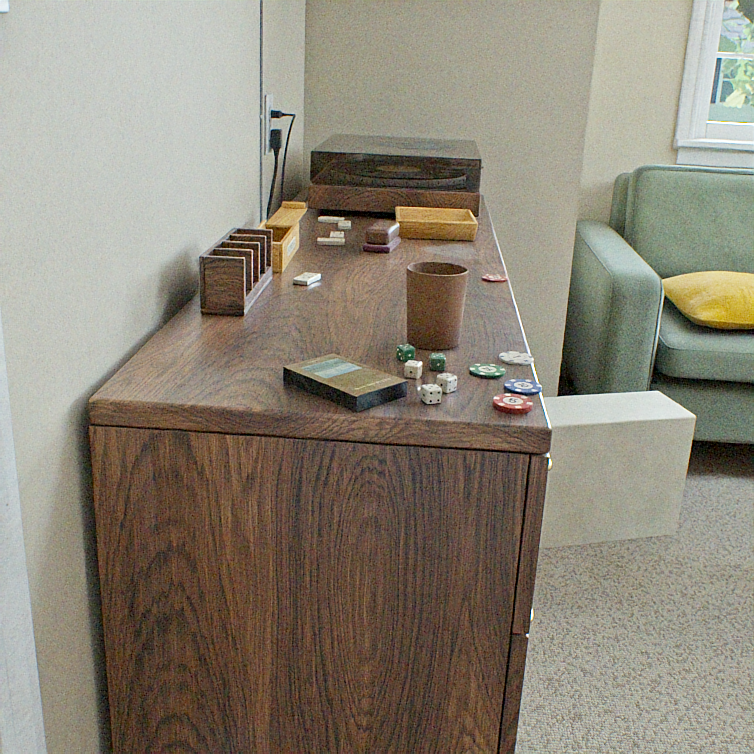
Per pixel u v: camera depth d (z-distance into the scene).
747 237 2.925
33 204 0.768
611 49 3.060
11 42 0.709
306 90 2.261
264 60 1.733
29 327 0.776
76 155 0.854
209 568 0.929
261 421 0.871
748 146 3.087
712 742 1.605
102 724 1.026
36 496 0.811
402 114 2.263
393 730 0.980
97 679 1.001
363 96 2.256
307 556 0.916
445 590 0.918
